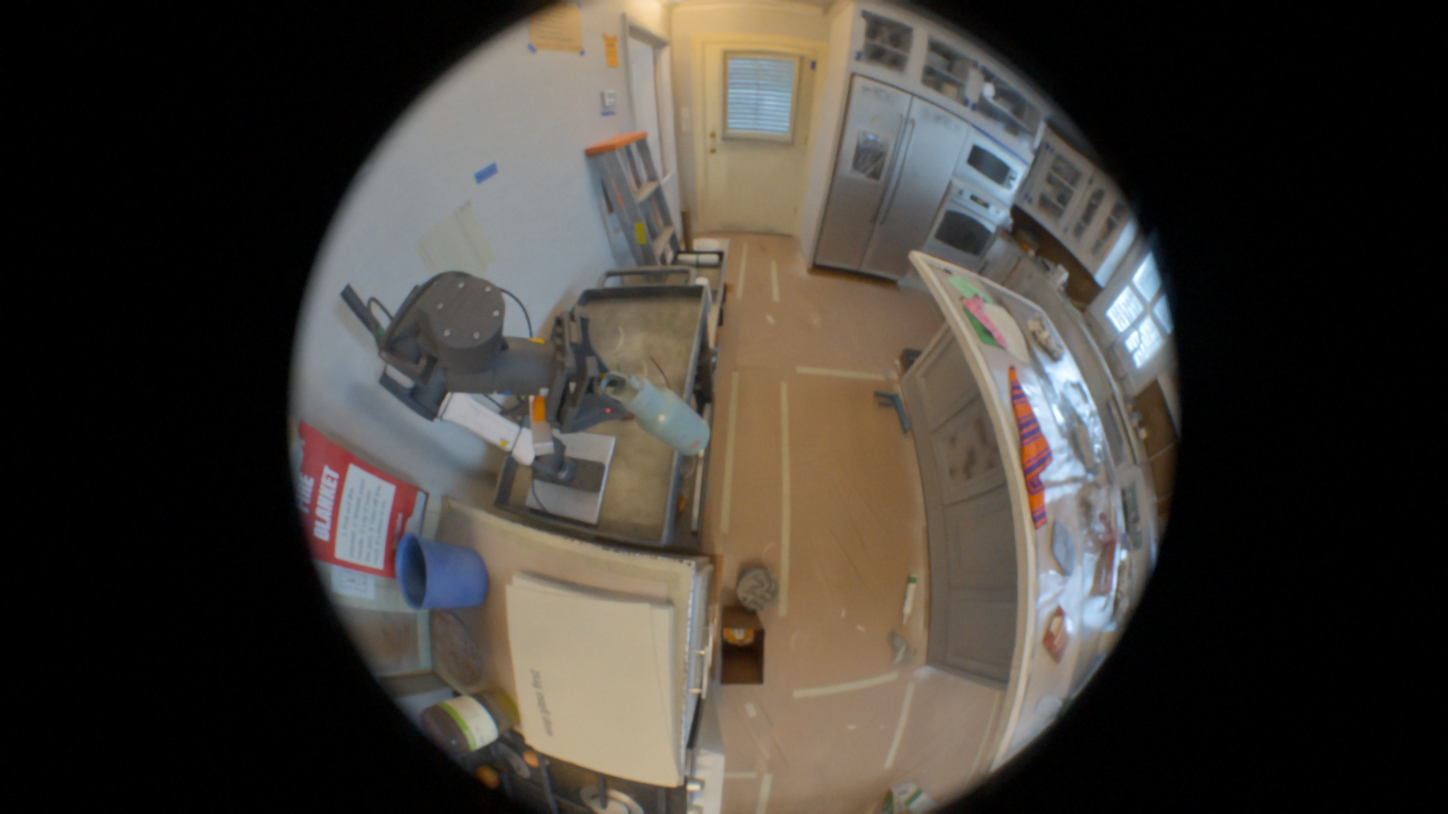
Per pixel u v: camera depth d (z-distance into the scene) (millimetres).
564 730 192
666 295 862
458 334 113
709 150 1778
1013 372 610
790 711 794
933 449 1294
